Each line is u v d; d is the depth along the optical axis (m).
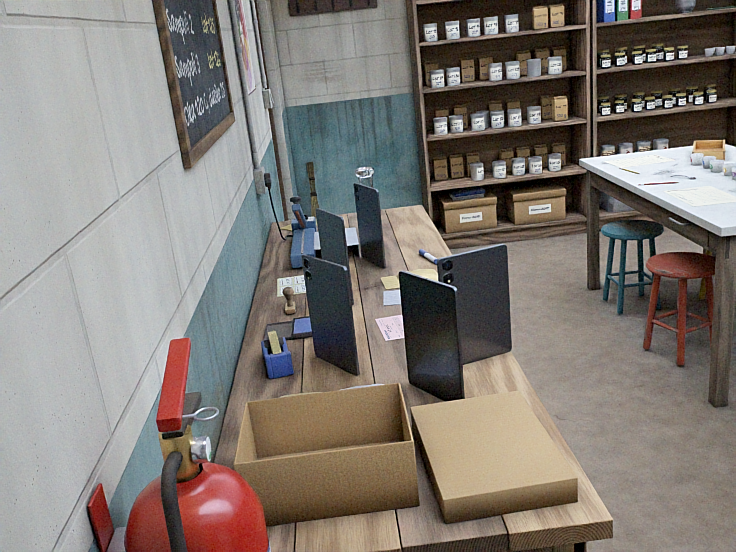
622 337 3.561
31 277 0.675
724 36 5.178
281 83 5.042
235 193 2.097
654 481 2.478
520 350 3.542
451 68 4.886
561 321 3.818
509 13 5.028
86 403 0.772
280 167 4.683
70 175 0.806
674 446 2.657
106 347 0.855
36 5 0.767
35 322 0.672
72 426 0.728
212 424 1.389
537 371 3.318
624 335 3.579
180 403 0.730
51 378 0.692
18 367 0.627
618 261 4.603
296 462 1.114
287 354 1.632
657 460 2.588
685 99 5.062
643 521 2.294
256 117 2.985
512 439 1.227
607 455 2.648
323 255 2.107
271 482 1.122
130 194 1.031
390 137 5.254
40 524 0.633
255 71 3.189
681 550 2.157
